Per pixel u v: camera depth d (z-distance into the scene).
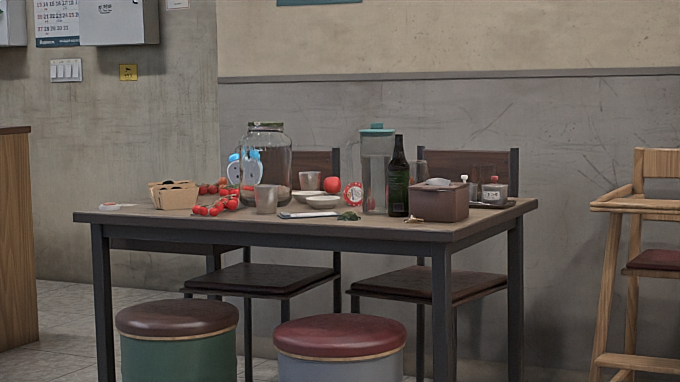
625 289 3.518
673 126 3.392
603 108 3.490
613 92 3.469
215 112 5.336
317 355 2.668
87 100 5.711
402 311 3.909
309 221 2.832
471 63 3.689
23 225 4.492
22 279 4.495
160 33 5.442
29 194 4.517
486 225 2.822
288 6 4.002
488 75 3.658
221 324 2.976
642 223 3.470
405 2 3.780
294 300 4.121
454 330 3.128
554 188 3.595
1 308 4.395
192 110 5.399
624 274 3.024
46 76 5.828
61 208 5.876
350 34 3.894
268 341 4.201
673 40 3.367
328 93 3.958
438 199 2.748
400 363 2.790
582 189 3.551
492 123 3.673
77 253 5.856
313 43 3.969
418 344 3.651
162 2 5.417
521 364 3.243
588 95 3.508
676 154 3.205
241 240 2.949
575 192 3.563
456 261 3.789
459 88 3.716
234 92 4.150
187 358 2.936
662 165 3.228
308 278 3.423
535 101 3.594
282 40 4.029
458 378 3.836
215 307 3.072
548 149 3.590
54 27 5.758
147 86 5.515
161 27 5.436
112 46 5.595
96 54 5.650
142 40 5.344
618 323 3.541
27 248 4.516
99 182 5.731
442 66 3.740
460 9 3.687
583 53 3.505
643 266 3.007
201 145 5.396
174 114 5.454
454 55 3.715
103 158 5.701
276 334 2.783
